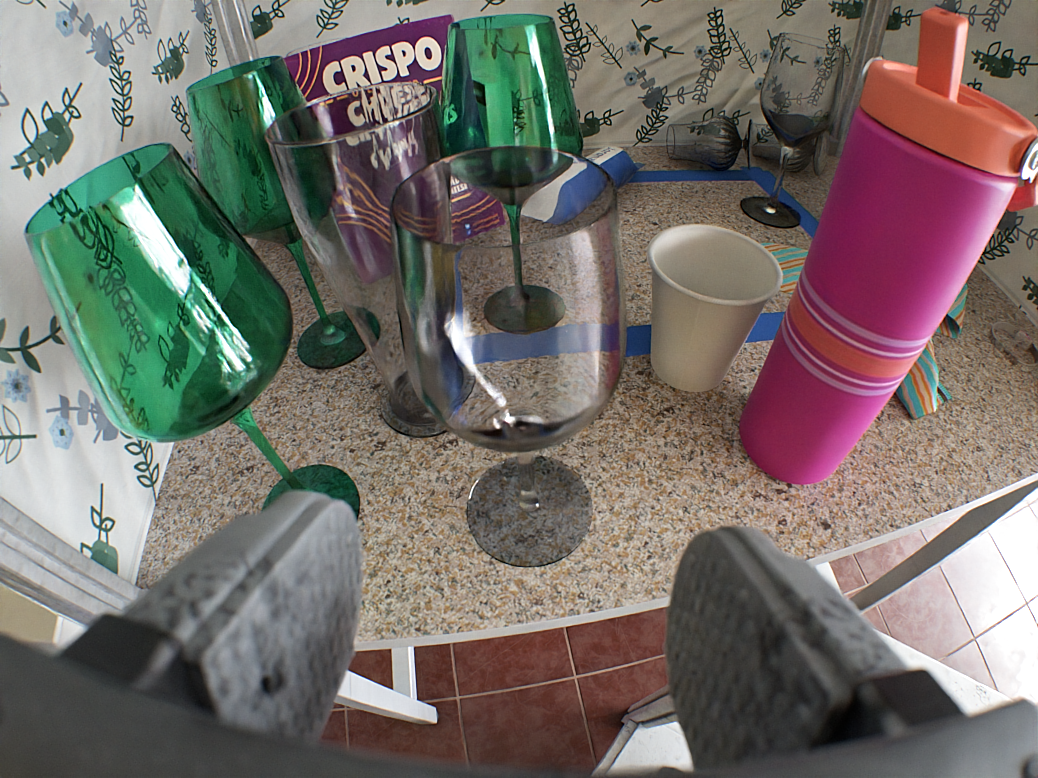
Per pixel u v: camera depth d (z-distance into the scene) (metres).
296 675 0.060
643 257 0.460
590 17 0.501
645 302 0.416
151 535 0.285
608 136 0.632
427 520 0.293
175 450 0.333
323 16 0.452
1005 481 0.276
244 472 0.319
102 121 0.252
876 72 0.139
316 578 0.067
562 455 0.320
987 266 0.444
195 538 0.285
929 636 0.898
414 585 0.266
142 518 0.284
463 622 0.252
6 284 0.180
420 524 0.291
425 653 0.990
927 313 0.176
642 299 0.419
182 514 0.297
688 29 0.519
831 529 0.271
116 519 0.257
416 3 0.462
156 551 0.278
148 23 0.286
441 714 0.903
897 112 0.135
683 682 0.078
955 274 0.159
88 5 0.211
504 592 0.262
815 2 0.484
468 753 0.849
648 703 0.699
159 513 0.297
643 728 0.749
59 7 0.184
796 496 0.289
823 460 0.267
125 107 0.276
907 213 0.151
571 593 0.260
